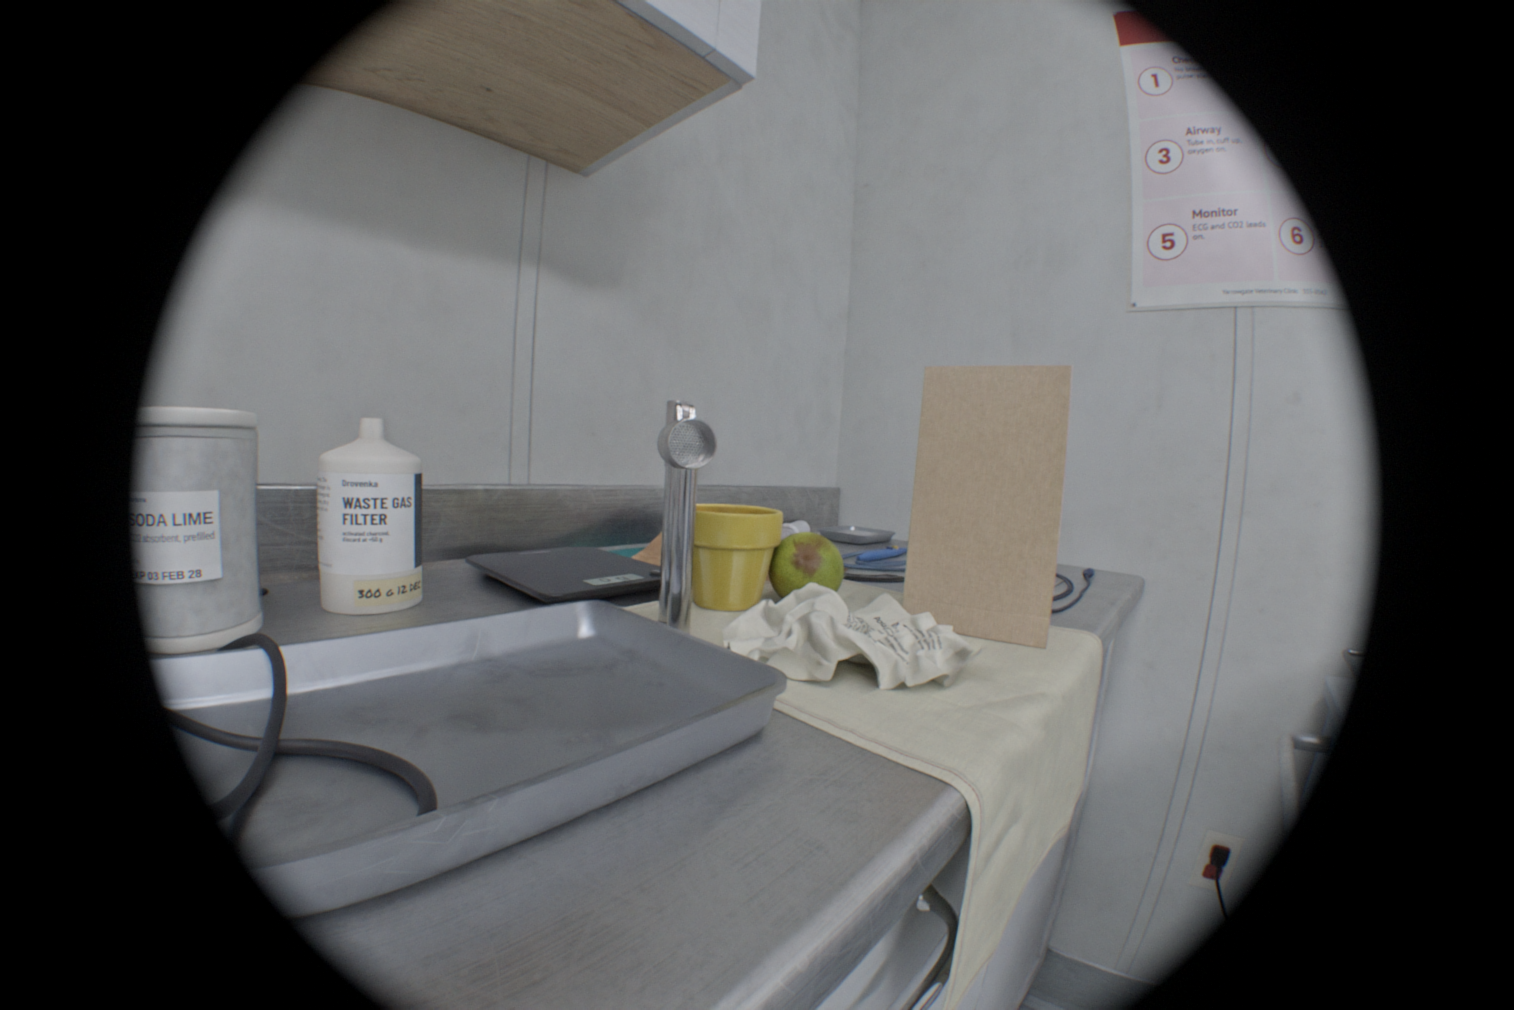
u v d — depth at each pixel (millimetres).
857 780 249
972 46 1000
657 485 863
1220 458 774
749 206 970
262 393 489
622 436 822
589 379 771
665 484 452
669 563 454
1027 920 700
